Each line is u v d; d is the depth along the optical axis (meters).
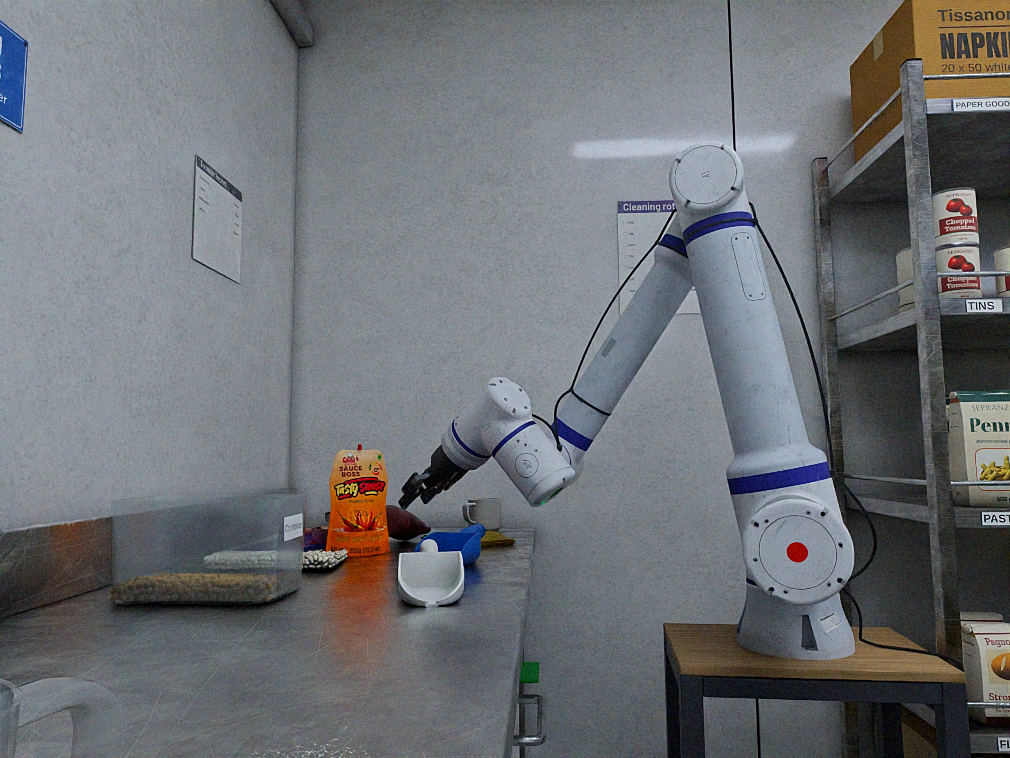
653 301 1.385
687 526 1.812
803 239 1.868
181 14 1.343
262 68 1.731
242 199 1.606
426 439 1.868
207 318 1.431
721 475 1.820
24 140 0.931
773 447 1.149
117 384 1.127
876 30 1.913
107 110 1.110
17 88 0.914
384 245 1.925
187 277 1.353
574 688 1.788
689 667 1.213
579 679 1.790
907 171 1.388
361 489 1.362
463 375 1.879
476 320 1.892
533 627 1.808
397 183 1.940
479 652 0.693
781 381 1.168
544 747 1.778
